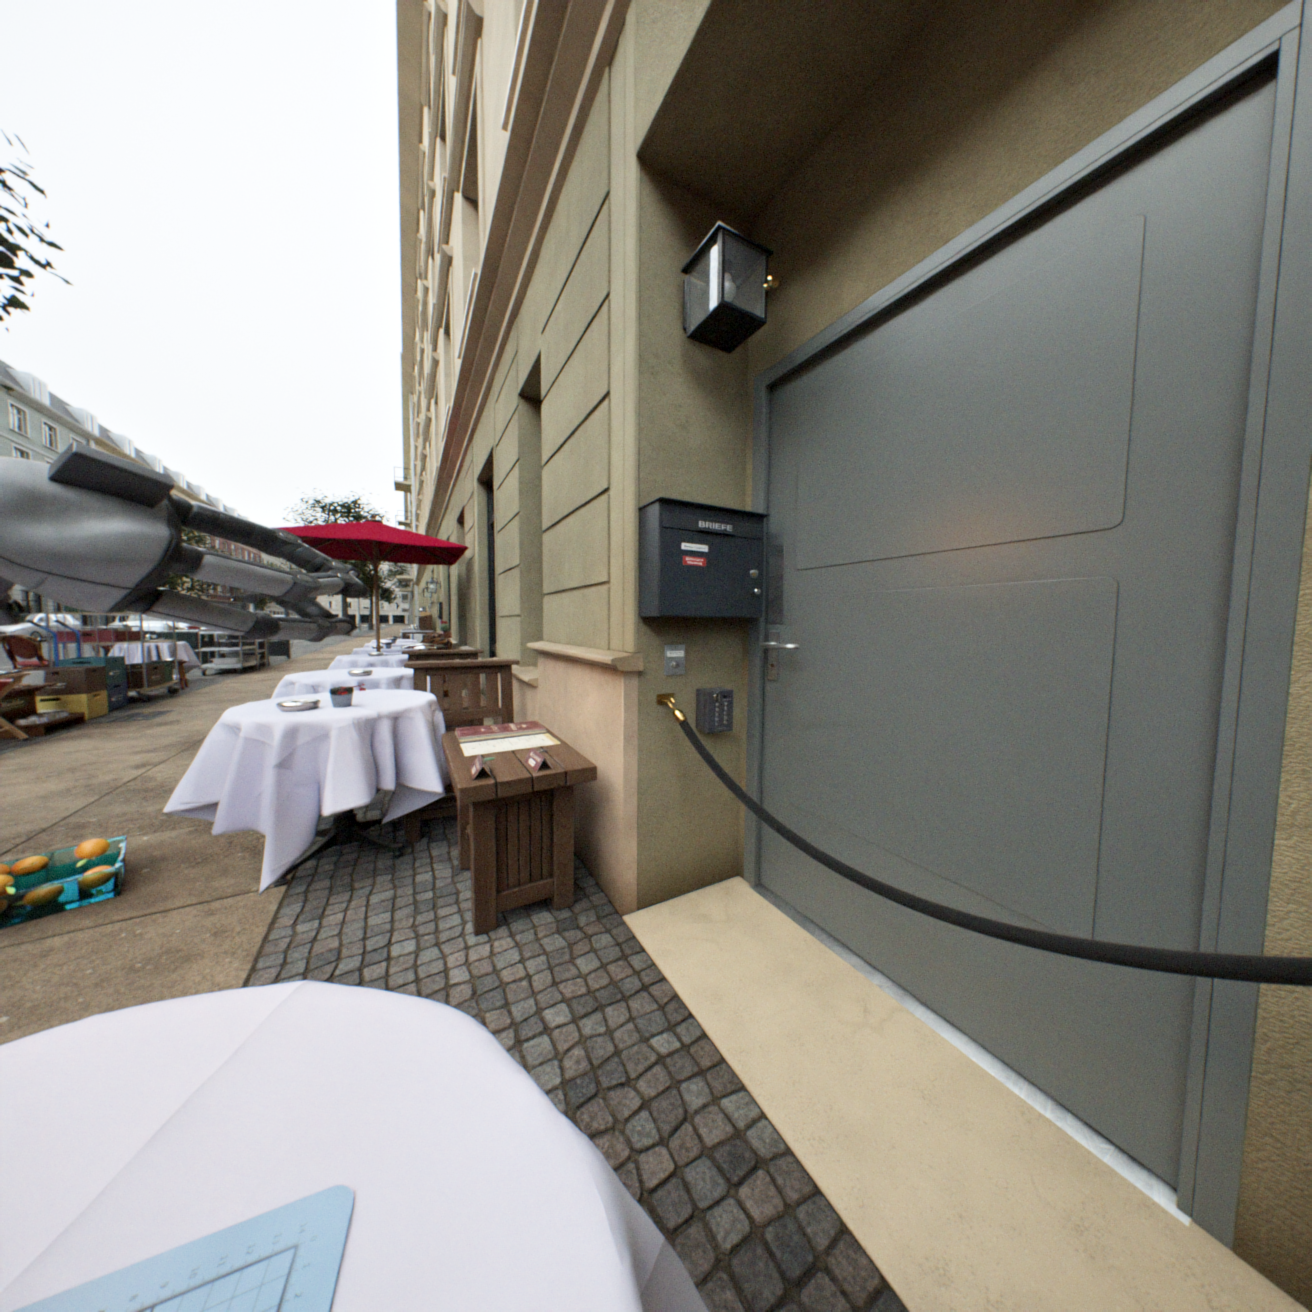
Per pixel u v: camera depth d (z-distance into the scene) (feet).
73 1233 0.723
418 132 32.854
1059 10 2.445
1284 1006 1.890
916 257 3.150
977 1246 2.045
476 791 3.690
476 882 4.015
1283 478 1.860
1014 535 2.749
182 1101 0.920
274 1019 1.103
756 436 4.612
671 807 4.556
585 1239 0.713
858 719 3.734
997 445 2.815
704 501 4.532
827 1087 2.743
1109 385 2.365
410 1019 1.106
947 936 3.160
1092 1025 2.493
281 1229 0.724
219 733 4.567
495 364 9.556
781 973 3.636
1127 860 2.355
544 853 4.372
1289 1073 1.883
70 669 12.467
